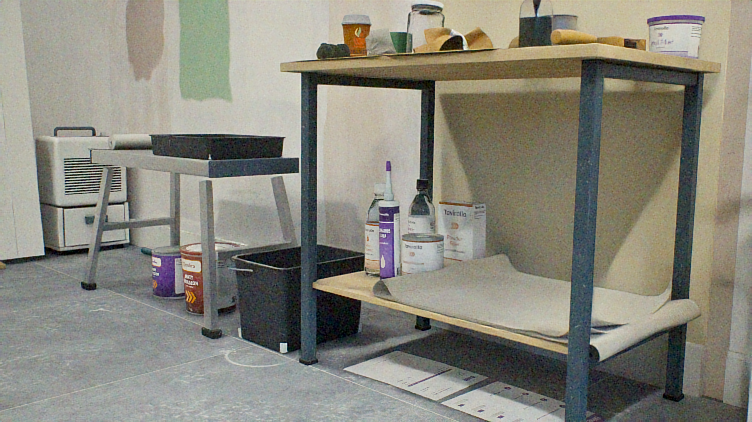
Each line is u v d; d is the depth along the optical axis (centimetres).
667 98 172.4
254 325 205.1
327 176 257.4
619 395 171.9
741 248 164.3
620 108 180.6
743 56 160.9
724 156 165.3
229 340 209.1
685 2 167.8
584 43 131.3
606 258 186.3
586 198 130.7
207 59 303.0
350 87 245.9
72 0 346.6
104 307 242.3
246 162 217.2
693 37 155.7
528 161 200.1
